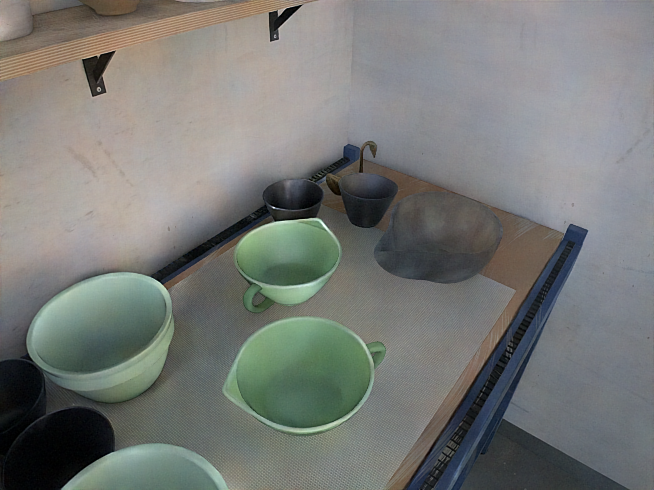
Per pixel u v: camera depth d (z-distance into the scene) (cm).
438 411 68.1
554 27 88.3
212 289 87.6
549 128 98.5
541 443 145.9
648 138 87.4
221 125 94.3
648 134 87.0
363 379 64.2
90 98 70.5
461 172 117.3
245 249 85.5
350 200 97.8
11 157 64.5
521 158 105.7
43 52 46.6
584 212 102.5
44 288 76.6
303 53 105.2
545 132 99.4
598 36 84.4
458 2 97.3
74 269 80.0
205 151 93.7
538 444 146.9
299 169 121.7
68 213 75.0
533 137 101.6
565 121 95.7
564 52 89.4
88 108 70.8
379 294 87.3
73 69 66.6
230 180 102.8
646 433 119.5
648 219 94.5
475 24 97.4
